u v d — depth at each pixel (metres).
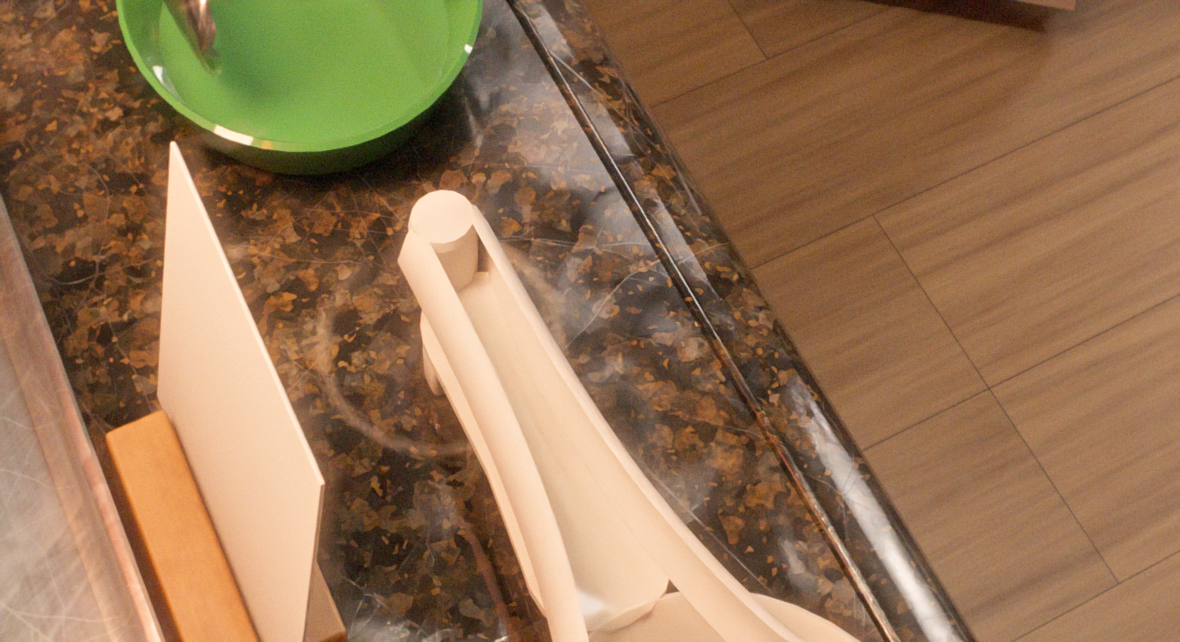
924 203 1.843
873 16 1.973
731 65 1.935
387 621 0.503
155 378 0.543
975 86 1.923
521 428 0.514
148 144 0.589
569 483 0.505
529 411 0.516
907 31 1.962
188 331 0.493
